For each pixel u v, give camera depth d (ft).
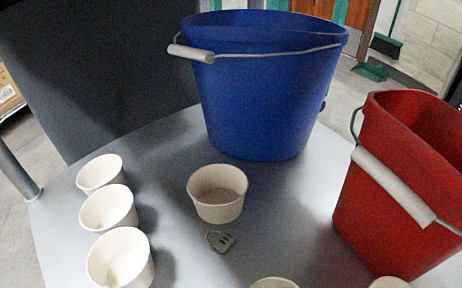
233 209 1.165
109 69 1.285
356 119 3.193
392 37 3.512
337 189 1.369
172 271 1.145
